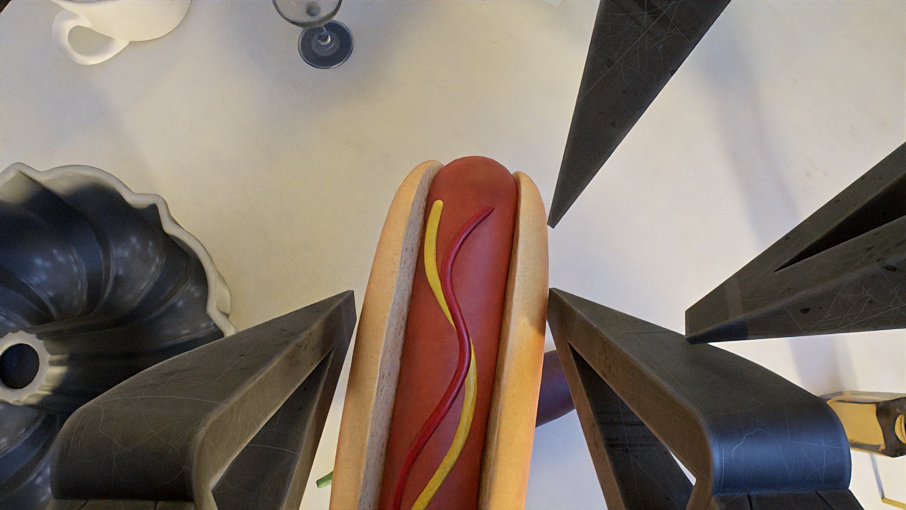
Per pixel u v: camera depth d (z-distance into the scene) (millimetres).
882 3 502
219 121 458
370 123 461
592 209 449
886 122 474
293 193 446
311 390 119
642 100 72
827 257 79
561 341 134
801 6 498
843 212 85
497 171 134
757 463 69
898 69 486
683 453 76
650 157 460
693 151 463
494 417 125
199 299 418
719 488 69
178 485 68
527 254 129
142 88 463
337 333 129
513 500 123
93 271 420
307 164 451
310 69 471
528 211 131
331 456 402
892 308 71
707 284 438
